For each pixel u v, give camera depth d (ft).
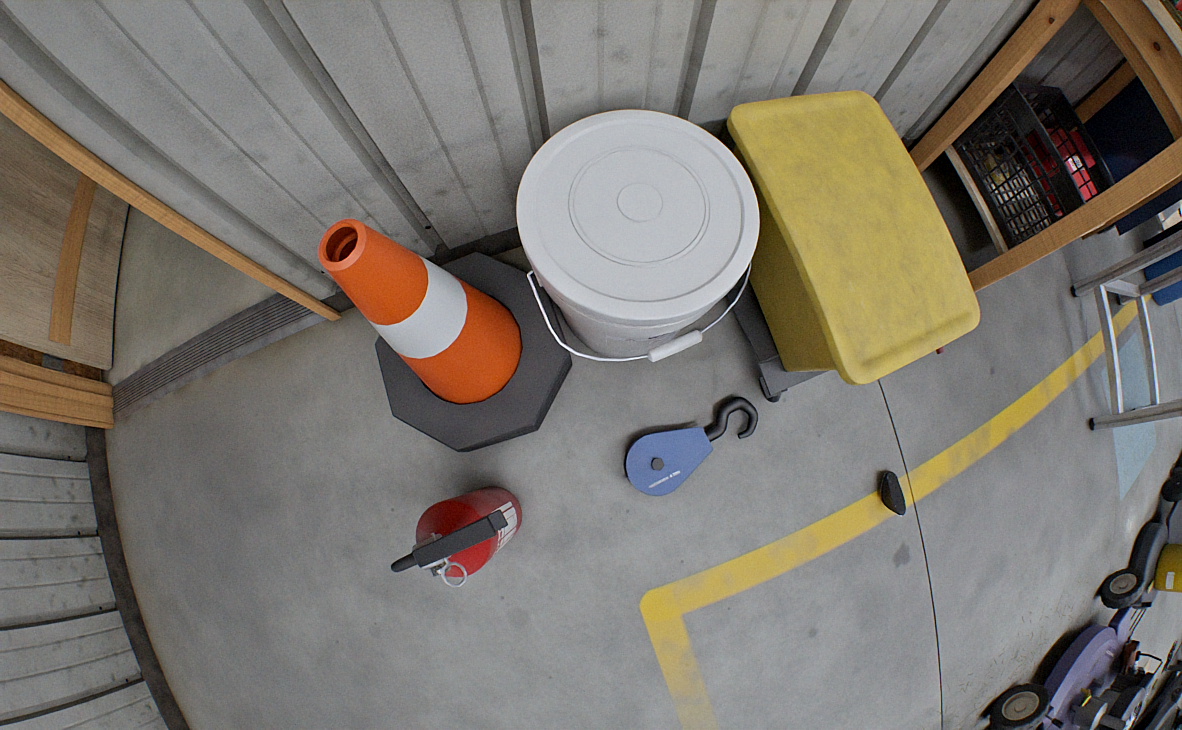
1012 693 2.113
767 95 2.147
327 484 2.773
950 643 2.417
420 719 2.422
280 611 2.570
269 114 1.248
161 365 2.952
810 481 2.741
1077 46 1.523
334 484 2.773
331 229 1.216
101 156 0.877
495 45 1.407
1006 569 2.509
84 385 2.516
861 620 2.522
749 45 1.727
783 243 2.012
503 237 2.881
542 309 2.089
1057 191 1.900
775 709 2.408
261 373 2.936
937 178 3.216
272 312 3.016
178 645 2.433
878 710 2.341
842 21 1.592
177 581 2.572
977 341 2.908
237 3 0.772
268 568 2.638
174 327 3.035
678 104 2.155
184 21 0.702
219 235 1.690
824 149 1.868
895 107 2.459
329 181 1.755
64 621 1.442
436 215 2.367
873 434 2.790
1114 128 2.183
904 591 2.547
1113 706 1.073
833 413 2.827
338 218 2.034
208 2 0.702
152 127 0.957
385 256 1.320
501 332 2.310
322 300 2.746
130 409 2.876
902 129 2.773
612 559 2.672
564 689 2.489
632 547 2.686
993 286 3.004
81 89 0.618
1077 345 2.881
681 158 1.863
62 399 2.175
